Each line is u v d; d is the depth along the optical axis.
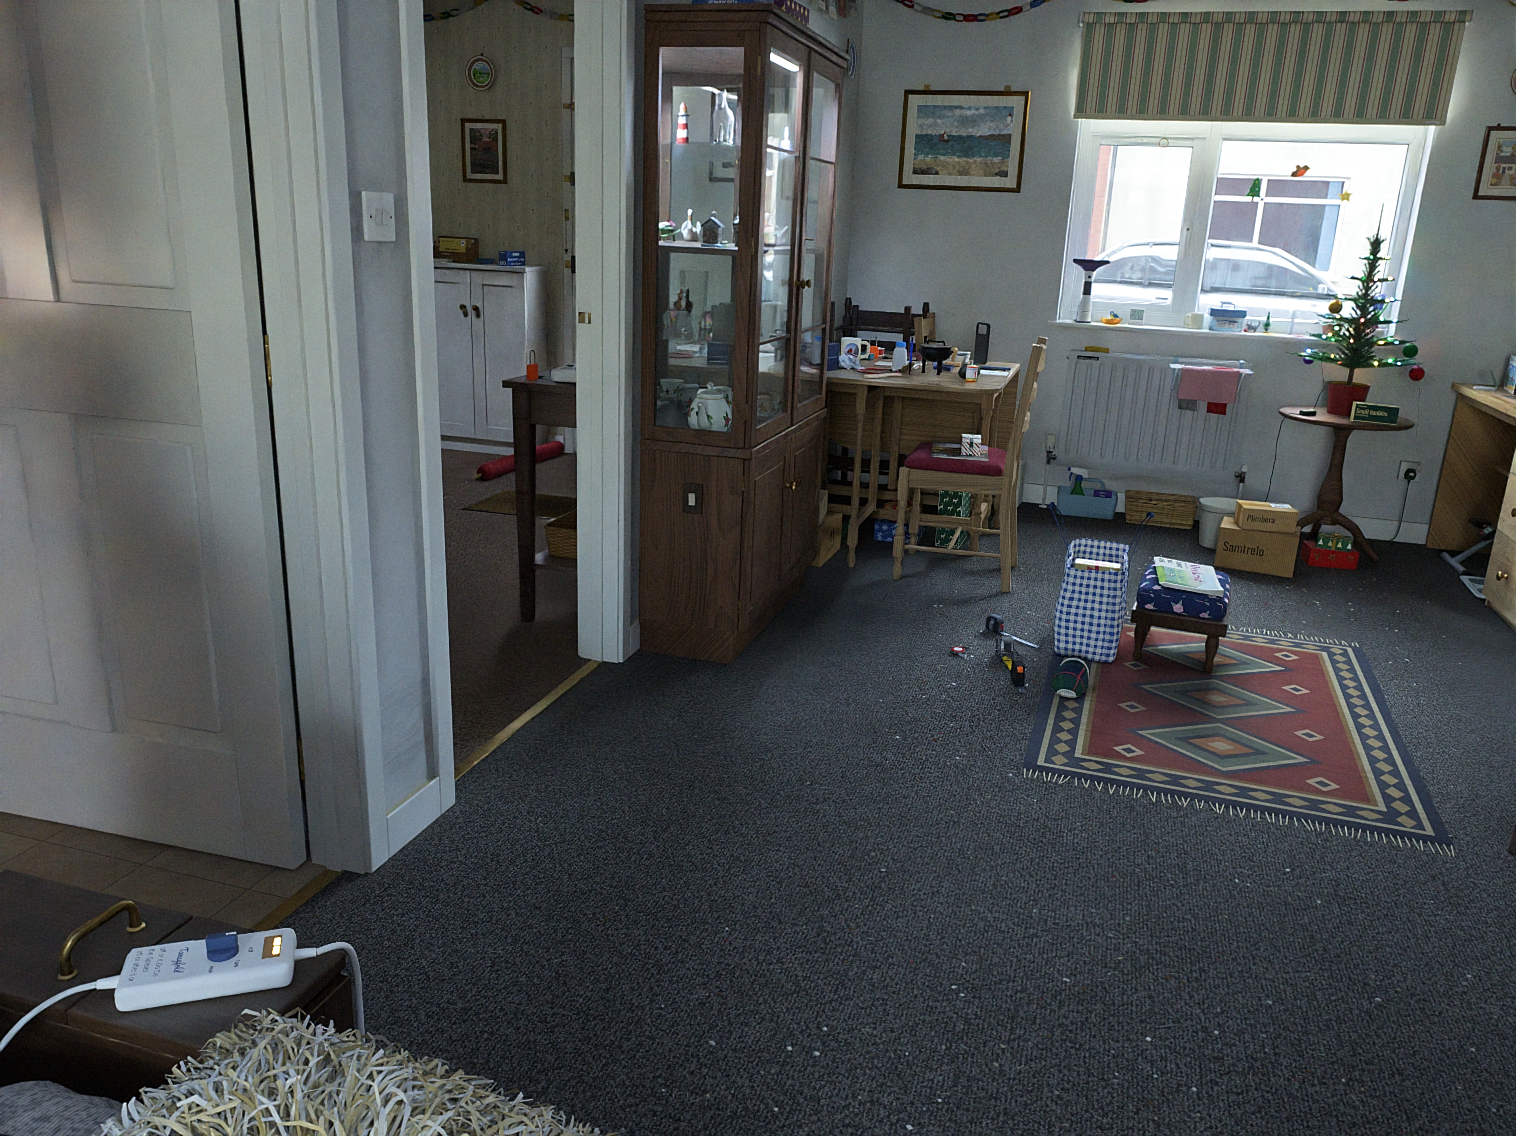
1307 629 3.952
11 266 2.024
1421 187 4.851
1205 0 4.879
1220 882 2.359
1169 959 2.097
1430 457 5.096
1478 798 2.776
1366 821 2.628
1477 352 4.936
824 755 2.844
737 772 2.736
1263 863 2.439
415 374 2.212
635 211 3.107
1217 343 5.222
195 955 1.008
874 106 5.376
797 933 2.124
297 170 1.881
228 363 1.965
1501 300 4.859
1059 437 5.535
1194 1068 1.823
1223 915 2.243
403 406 2.187
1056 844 2.477
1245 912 2.256
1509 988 2.059
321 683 2.137
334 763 2.189
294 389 1.981
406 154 2.093
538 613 3.762
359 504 2.068
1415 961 2.125
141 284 1.971
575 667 3.327
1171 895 2.303
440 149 6.058
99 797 2.317
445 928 2.091
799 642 3.608
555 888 2.231
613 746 2.841
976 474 4.140
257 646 2.113
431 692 2.400
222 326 1.948
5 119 1.946
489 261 6.030
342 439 2.002
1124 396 5.301
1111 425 5.345
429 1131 0.765
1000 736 2.998
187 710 2.202
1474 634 3.980
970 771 2.795
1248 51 4.824
